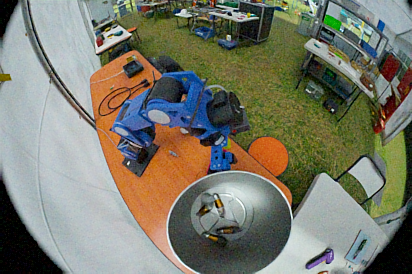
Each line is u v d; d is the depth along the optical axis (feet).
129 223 1.175
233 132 0.932
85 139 1.609
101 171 1.538
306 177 3.667
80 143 1.384
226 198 1.530
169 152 1.955
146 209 1.393
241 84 6.386
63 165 0.756
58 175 0.595
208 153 1.961
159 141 2.062
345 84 5.754
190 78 0.765
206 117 0.750
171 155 1.927
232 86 6.334
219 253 0.811
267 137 3.117
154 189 1.591
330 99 5.463
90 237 0.435
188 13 10.101
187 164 1.850
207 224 1.307
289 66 7.642
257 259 0.544
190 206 1.345
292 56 8.527
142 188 1.580
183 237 0.794
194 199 1.422
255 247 0.749
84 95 2.446
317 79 7.008
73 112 1.574
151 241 1.188
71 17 2.588
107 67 3.519
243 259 0.622
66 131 1.133
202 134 0.884
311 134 4.709
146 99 0.678
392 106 3.263
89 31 7.278
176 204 0.753
